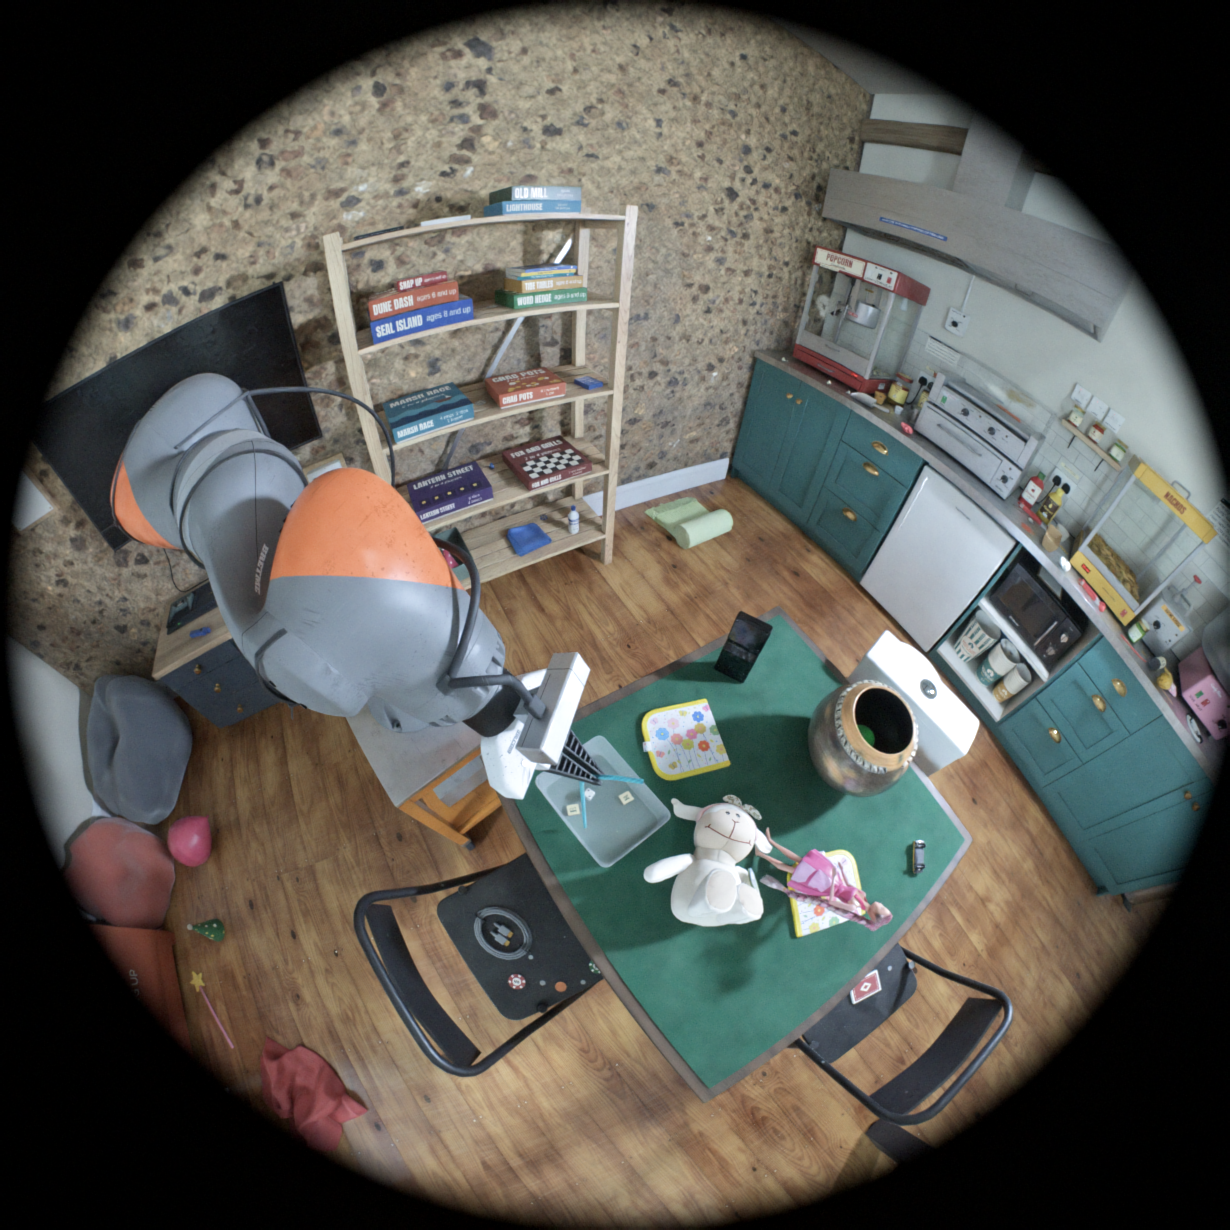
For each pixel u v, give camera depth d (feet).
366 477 0.792
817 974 1.715
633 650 6.048
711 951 1.855
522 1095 2.341
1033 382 3.883
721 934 1.921
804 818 2.374
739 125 3.111
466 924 2.536
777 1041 1.452
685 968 1.790
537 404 4.352
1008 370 4.186
